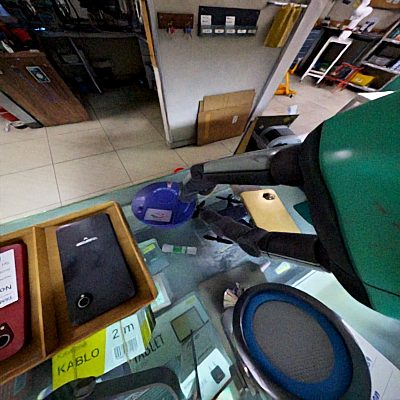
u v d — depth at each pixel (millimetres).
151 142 1713
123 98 2265
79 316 170
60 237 217
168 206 229
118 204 258
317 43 3068
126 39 2189
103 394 115
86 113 1784
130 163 1500
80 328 171
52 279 196
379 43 2548
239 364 104
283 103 2554
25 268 197
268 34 947
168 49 849
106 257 207
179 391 123
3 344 153
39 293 174
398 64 2525
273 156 50
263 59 1154
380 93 1319
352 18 2761
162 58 875
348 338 86
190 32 797
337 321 94
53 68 1332
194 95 1187
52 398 124
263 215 264
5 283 182
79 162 1461
